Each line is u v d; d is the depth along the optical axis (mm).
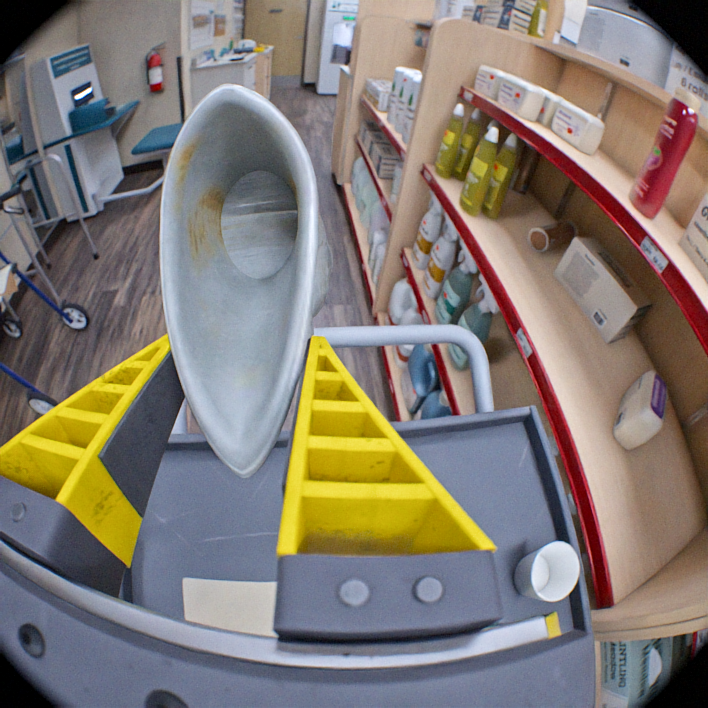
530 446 400
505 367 958
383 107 1405
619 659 244
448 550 56
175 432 362
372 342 422
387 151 1478
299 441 67
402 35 1331
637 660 218
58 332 1415
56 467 58
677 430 480
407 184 1011
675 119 225
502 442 400
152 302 1587
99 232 1920
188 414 1277
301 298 91
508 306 625
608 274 545
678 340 511
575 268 626
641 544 350
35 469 59
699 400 449
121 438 66
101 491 57
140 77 1728
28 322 1425
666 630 158
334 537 67
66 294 1570
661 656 205
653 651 215
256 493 339
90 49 1254
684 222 439
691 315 275
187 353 92
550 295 645
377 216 1615
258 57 2612
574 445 448
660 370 568
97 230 1934
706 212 269
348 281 1790
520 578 286
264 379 98
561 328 591
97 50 1335
